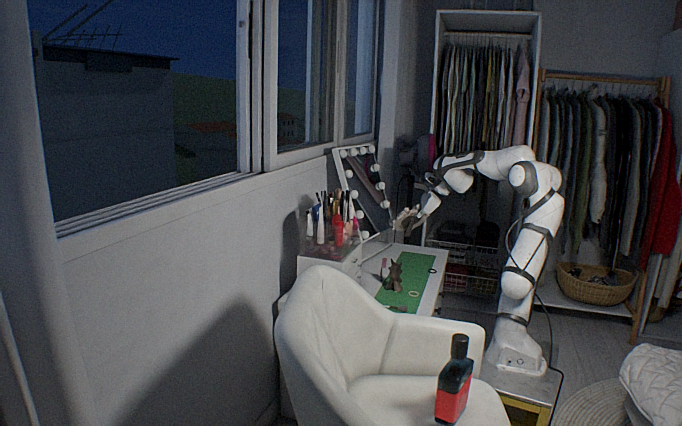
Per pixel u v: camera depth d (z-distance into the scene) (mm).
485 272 2825
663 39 2268
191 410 1113
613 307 2258
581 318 2483
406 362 1229
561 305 2300
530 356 1360
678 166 1994
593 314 2530
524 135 2358
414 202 3180
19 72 477
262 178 1362
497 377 1354
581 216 2036
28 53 489
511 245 2531
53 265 568
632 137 1963
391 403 1097
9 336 518
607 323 2411
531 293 1387
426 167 2154
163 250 955
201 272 1108
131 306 870
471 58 2579
